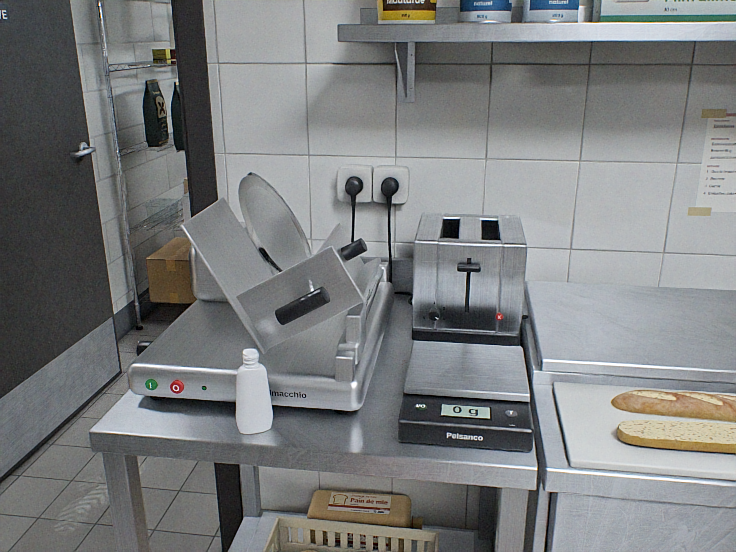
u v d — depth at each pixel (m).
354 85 1.518
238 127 1.589
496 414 1.032
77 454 2.567
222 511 1.960
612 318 1.352
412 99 1.505
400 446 1.029
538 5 1.234
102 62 3.240
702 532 0.977
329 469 1.030
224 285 1.066
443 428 1.011
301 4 1.477
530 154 1.512
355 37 1.216
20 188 2.404
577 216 1.542
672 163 1.476
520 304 1.291
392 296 1.464
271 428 1.077
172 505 2.288
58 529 2.179
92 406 2.897
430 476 1.008
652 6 1.272
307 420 1.099
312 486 1.903
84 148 2.743
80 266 2.788
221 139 1.605
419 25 1.193
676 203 1.501
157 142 3.418
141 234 3.714
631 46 1.408
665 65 1.412
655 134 1.459
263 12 1.494
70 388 2.767
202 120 1.580
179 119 3.278
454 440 1.015
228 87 1.561
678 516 0.974
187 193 3.469
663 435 0.991
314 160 1.589
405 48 1.421
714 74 1.403
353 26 1.210
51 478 2.429
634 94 1.439
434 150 1.540
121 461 1.097
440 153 1.540
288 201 1.632
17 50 2.349
